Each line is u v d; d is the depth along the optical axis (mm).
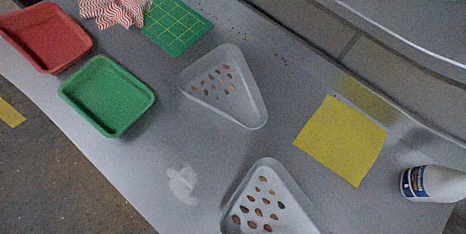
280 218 575
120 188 589
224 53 721
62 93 641
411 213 592
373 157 639
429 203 603
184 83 690
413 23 318
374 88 617
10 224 1328
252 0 720
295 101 696
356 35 572
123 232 1321
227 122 664
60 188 1395
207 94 685
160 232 556
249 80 679
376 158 639
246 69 679
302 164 627
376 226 577
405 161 640
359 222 579
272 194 592
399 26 316
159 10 802
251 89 681
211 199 587
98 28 770
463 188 494
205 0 818
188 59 737
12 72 698
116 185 591
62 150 1478
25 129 1520
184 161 619
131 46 747
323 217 580
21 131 1515
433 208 599
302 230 567
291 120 673
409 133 629
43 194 1380
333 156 637
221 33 779
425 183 542
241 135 651
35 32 751
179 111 671
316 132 661
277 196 594
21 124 1532
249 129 658
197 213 574
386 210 591
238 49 692
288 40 687
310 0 589
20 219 1335
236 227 565
